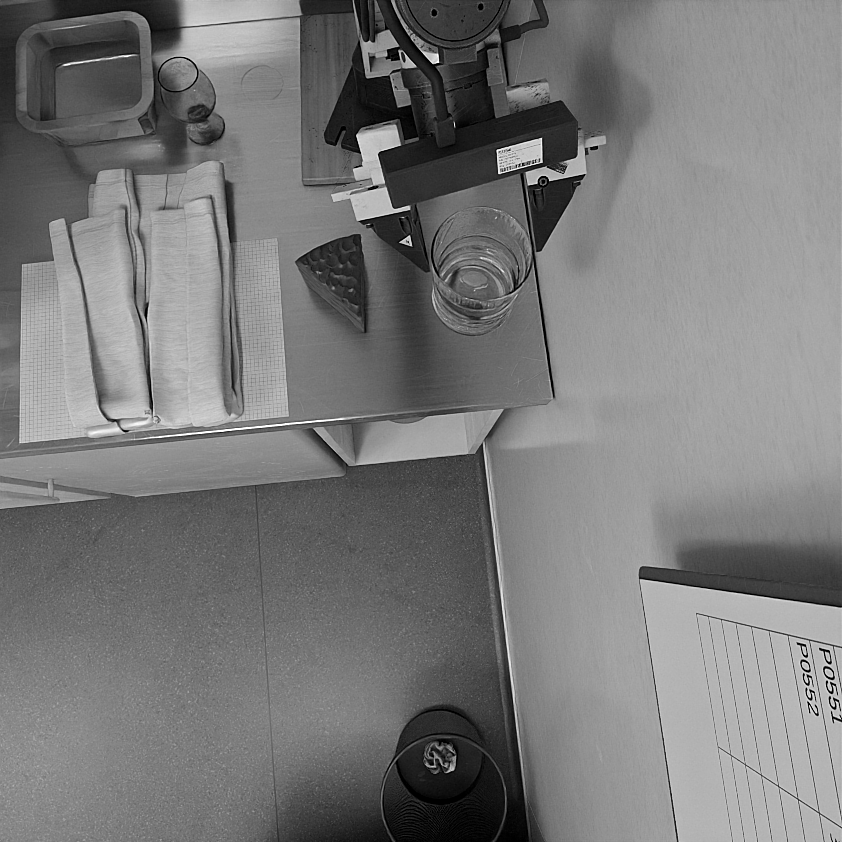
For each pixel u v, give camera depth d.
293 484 1.669
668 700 0.409
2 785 1.536
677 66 0.386
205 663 1.590
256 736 1.560
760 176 0.313
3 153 0.846
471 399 0.789
